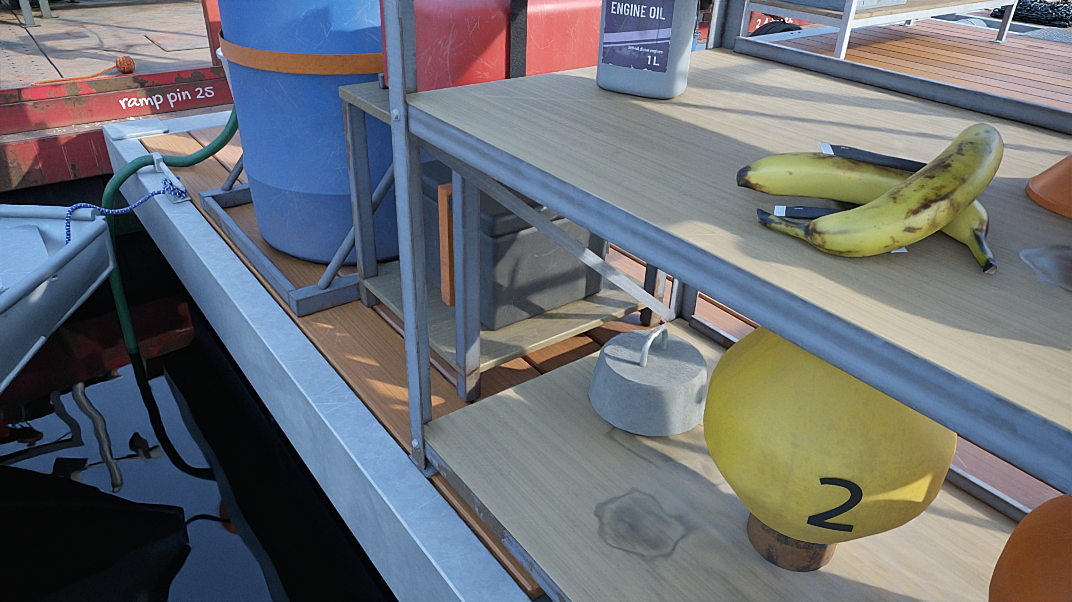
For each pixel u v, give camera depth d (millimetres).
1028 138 776
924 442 714
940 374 407
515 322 1313
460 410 1115
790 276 491
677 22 811
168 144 2275
